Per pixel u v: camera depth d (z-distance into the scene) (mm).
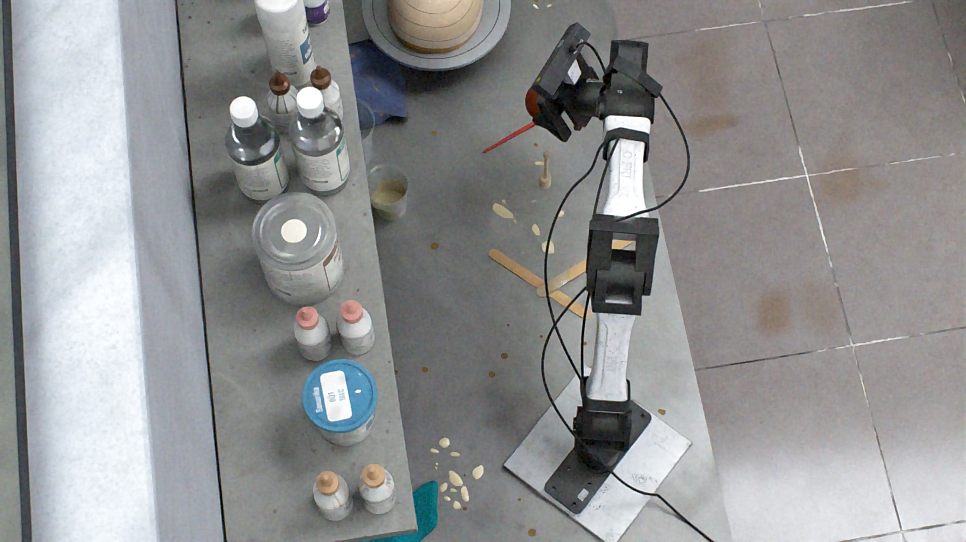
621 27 3713
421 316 2505
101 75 1654
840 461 3277
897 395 3335
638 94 2234
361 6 2743
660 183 3545
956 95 3635
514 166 2613
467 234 2563
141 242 1612
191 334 1897
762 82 3651
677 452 2398
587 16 2733
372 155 2623
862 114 3615
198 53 2185
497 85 2677
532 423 2431
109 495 1467
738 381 3351
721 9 3733
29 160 1613
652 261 2115
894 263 3461
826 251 3474
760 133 3596
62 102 1641
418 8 2549
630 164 2159
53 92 1646
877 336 3391
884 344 3383
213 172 2109
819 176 3550
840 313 3413
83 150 1617
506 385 2456
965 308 3416
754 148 3580
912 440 3294
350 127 2136
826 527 3219
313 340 1934
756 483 3259
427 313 2507
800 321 3406
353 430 1870
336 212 2083
